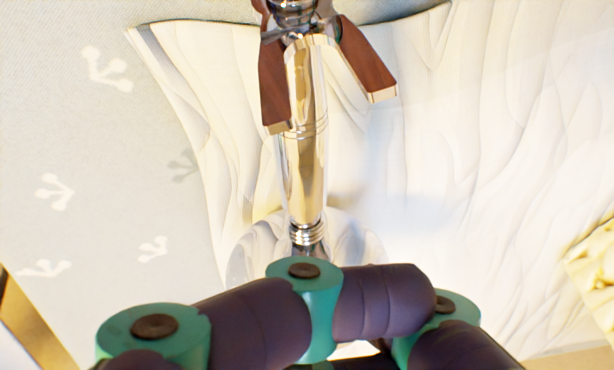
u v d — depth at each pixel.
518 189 0.310
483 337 0.100
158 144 0.239
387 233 0.314
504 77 0.250
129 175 0.248
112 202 0.257
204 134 0.236
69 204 0.253
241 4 0.204
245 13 0.206
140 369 0.070
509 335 0.428
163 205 0.265
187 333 0.078
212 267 0.305
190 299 0.321
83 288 0.294
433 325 0.103
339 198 0.285
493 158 0.288
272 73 0.138
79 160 0.237
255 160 0.252
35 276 0.281
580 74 0.260
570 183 0.315
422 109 0.252
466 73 0.242
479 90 0.251
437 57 0.233
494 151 0.284
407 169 0.279
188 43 0.206
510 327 0.420
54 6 0.192
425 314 0.102
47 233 0.262
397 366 0.109
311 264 0.101
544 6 0.229
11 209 0.248
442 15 0.217
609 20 0.242
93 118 0.224
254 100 0.230
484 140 0.277
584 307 0.419
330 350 0.099
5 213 0.249
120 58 0.209
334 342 0.100
